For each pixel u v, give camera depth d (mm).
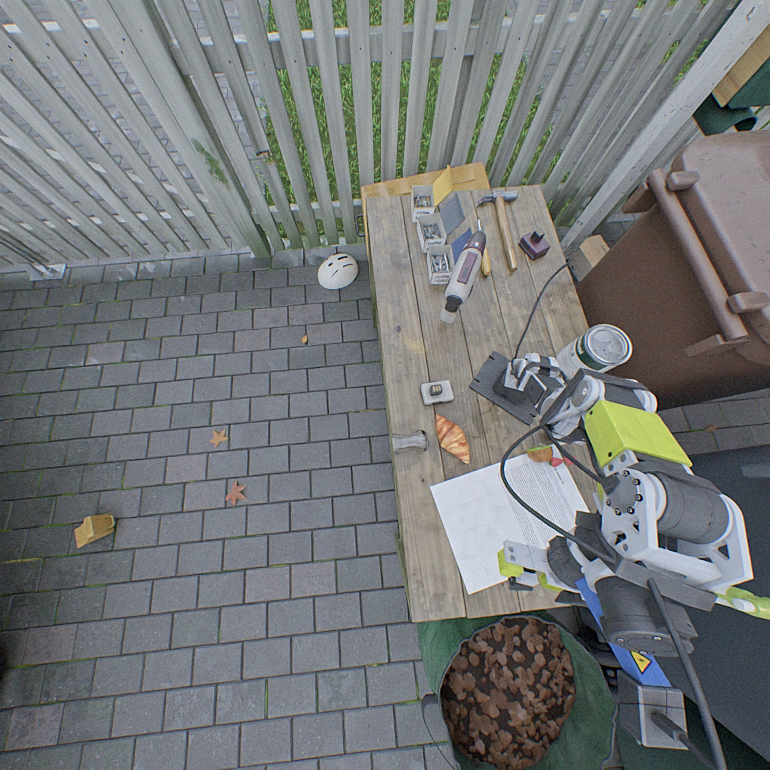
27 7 839
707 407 1499
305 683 1176
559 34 978
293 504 1374
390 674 1183
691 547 263
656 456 285
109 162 1234
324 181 1366
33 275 1728
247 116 1107
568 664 925
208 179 1340
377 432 1470
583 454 697
